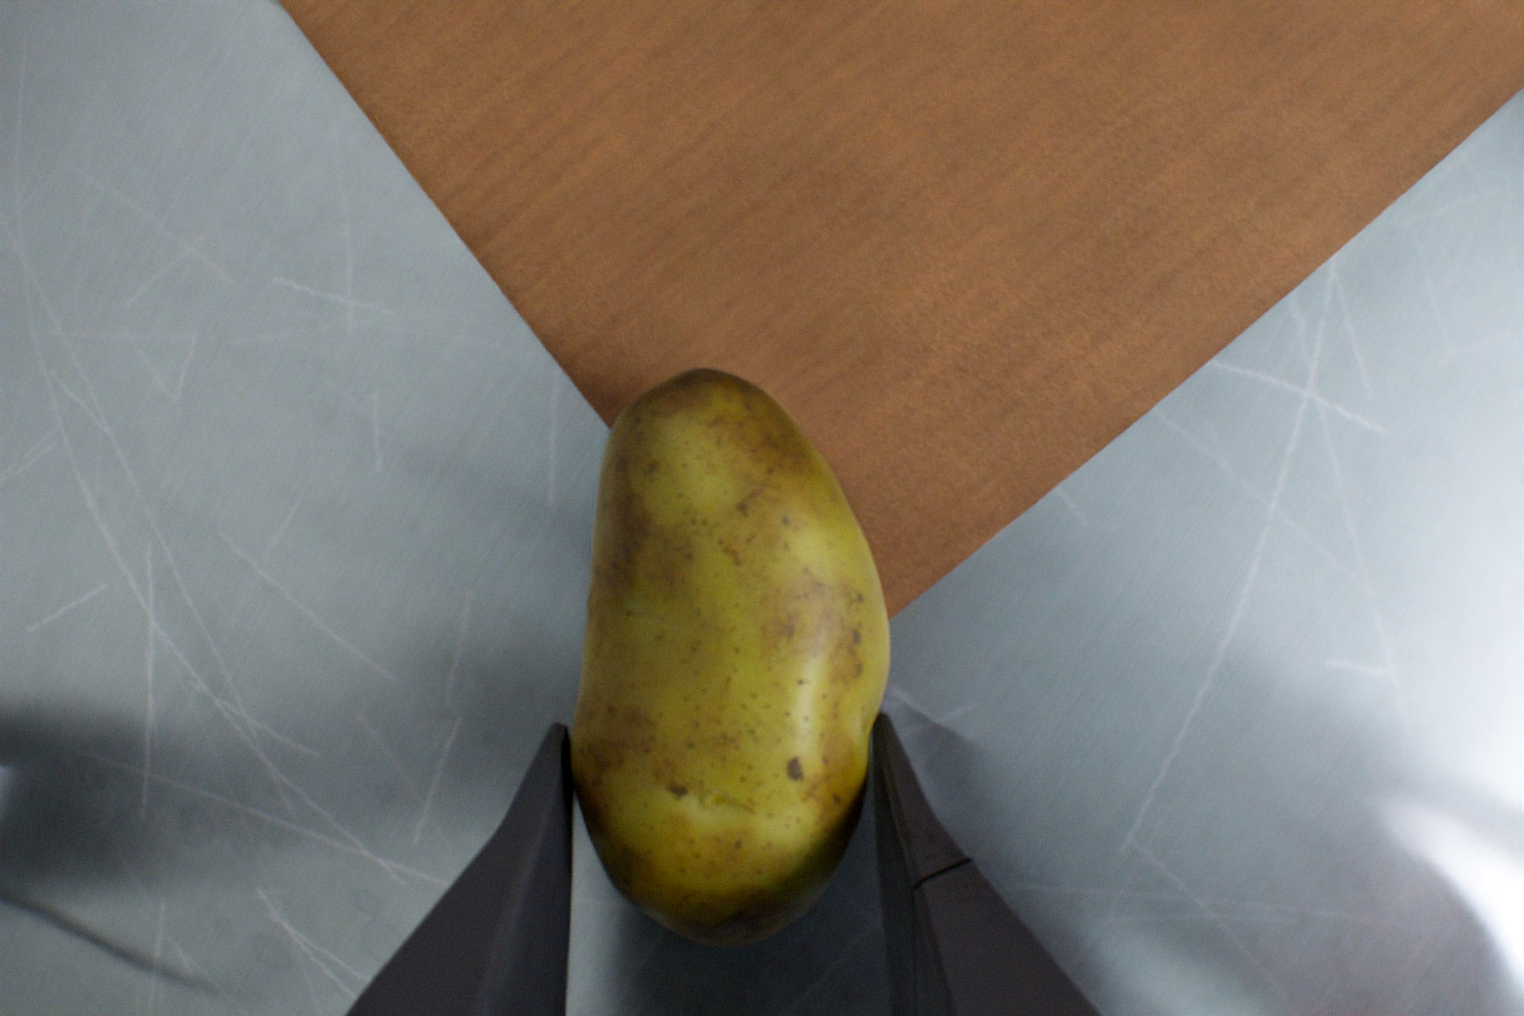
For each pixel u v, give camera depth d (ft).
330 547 0.738
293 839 0.746
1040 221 0.668
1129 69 0.659
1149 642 0.678
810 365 0.685
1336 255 0.660
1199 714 0.675
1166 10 0.655
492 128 0.705
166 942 0.762
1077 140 0.664
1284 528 0.667
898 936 0.555
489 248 0.707
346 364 0.734
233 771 0.751
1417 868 0.659
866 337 0.681
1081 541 0.682
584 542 0.717
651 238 0.695
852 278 0.681
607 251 0.698
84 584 0.762
